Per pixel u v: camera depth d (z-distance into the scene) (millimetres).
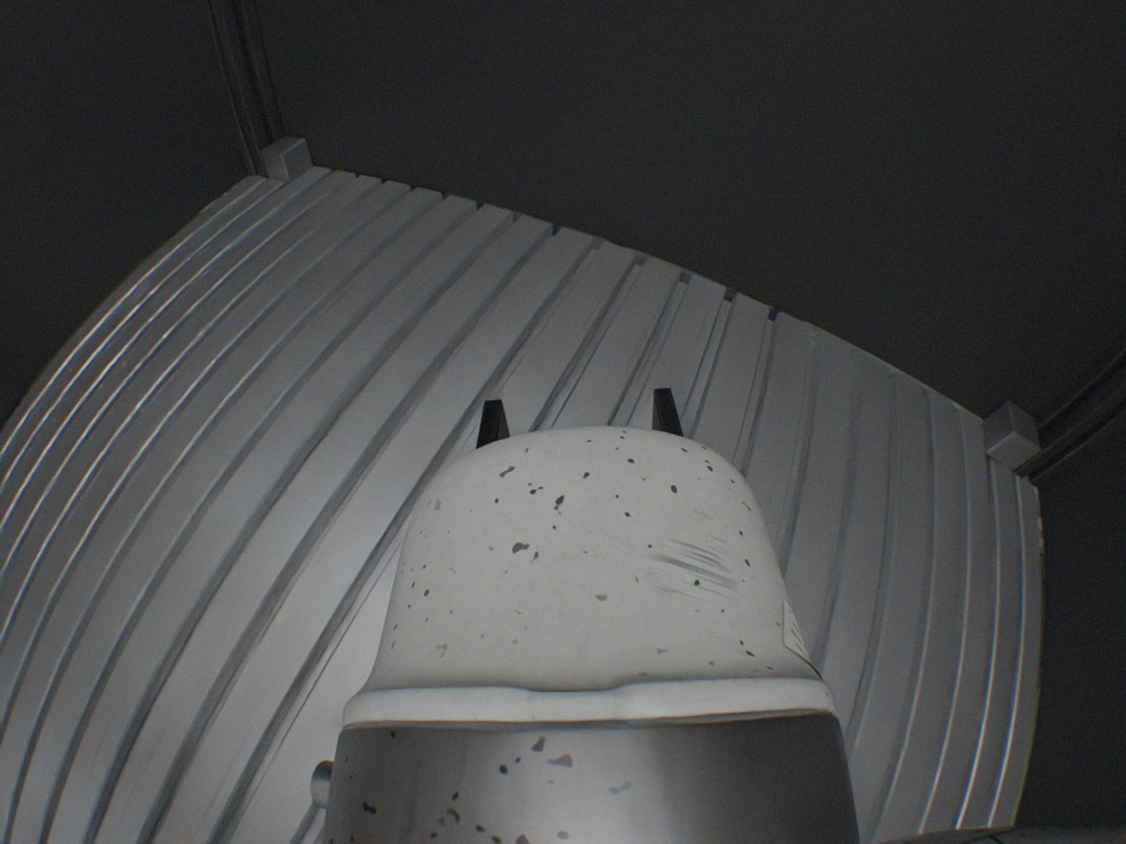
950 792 143
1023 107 125
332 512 229
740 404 276
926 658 191
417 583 68
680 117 249
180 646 177
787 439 265
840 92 188
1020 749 147
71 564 178
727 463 85
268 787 142
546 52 245
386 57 283
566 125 286
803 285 302
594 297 316
